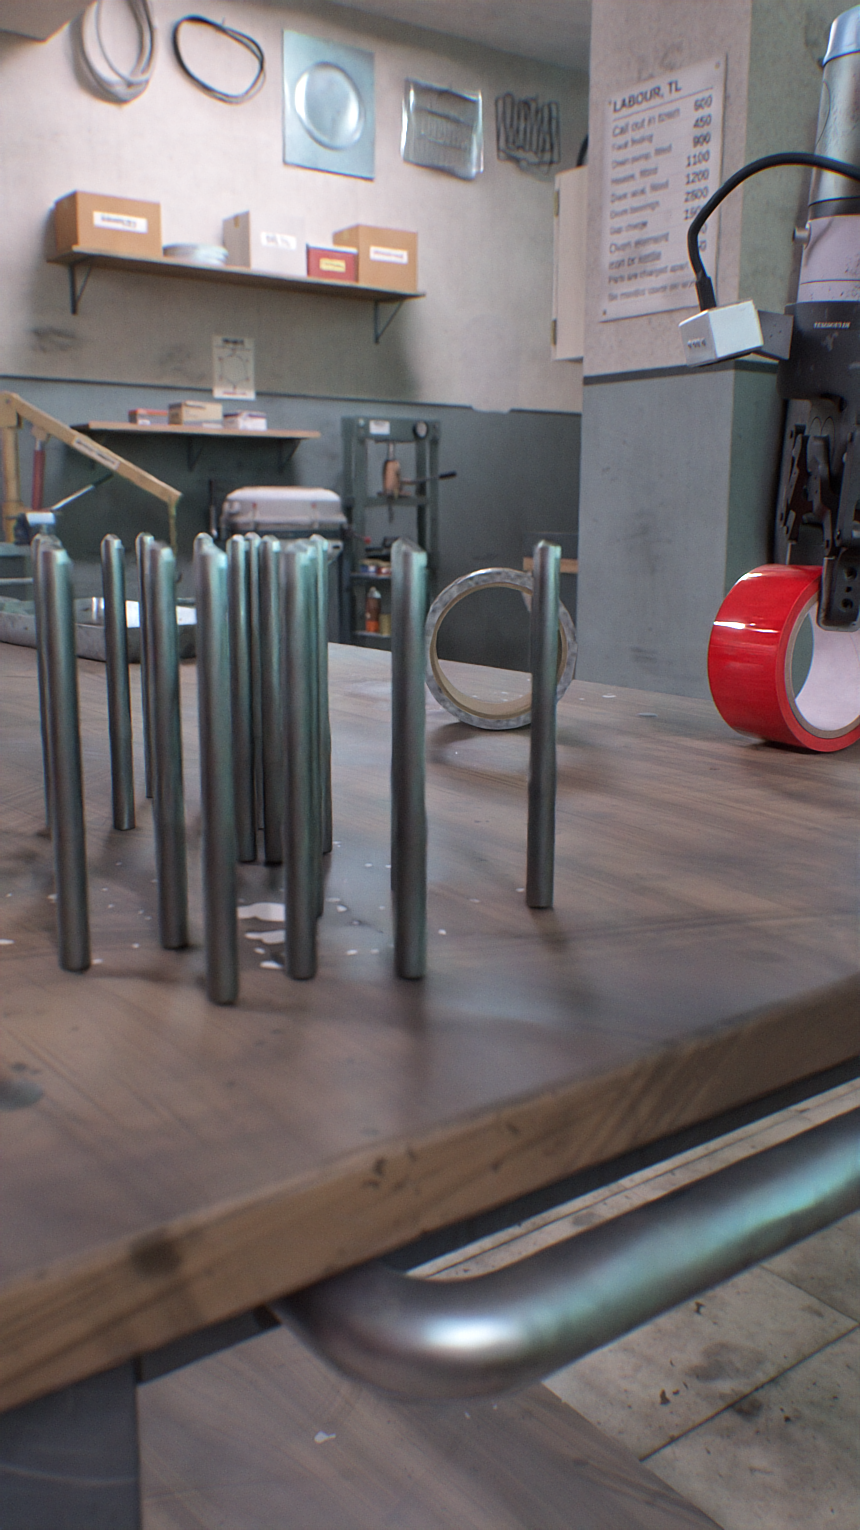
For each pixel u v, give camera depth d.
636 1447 1.381
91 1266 0.229
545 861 0.421
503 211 6.679
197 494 5.887
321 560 0.469
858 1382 1.485
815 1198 0.337
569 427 7.182
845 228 0.640
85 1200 0.245
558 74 6.756
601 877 0.463
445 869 0.472
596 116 2.287
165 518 5.811
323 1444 0.964
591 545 2.418
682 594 2.252
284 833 0.352
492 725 0.771
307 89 5.875
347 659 1.141
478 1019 0.333
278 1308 0.300
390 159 6.226
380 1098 0.288
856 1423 1.419
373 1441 0.967
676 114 2.137
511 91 6.592
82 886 0.362
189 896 0.438
